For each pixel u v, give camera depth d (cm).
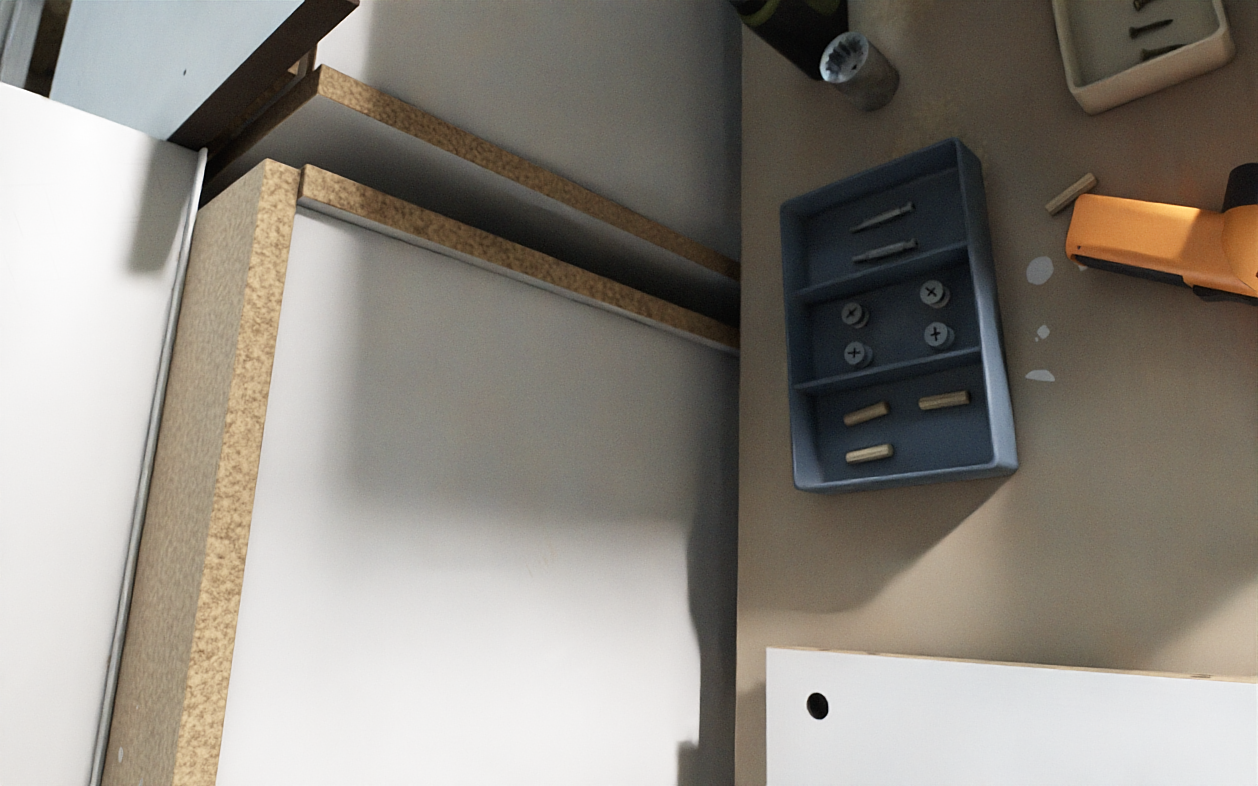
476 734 45.5
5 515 39.3
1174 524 40.0
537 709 48.7
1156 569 40.2
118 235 44.5
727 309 74.8
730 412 66.5
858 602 50.8
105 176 44.4
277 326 39.7
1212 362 40.2
